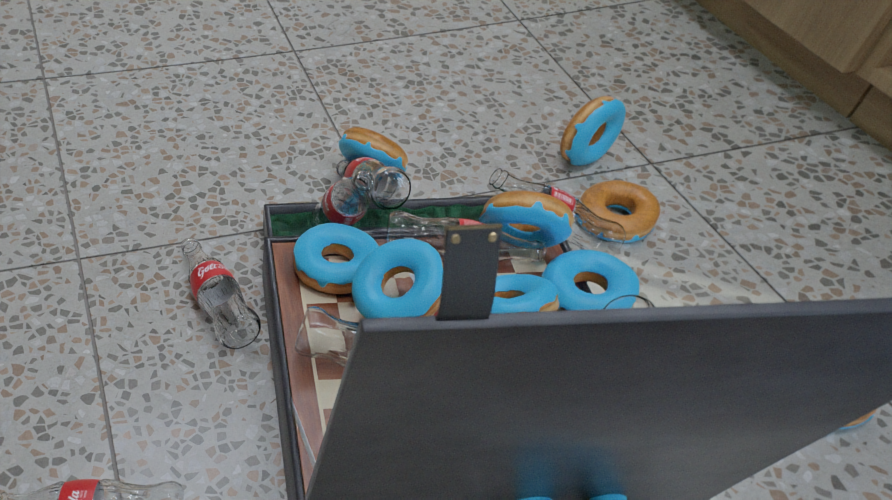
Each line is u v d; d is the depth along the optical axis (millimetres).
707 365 489
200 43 1370
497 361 465
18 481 818
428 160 1184
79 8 1424
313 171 1159
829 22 1202
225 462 839
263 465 838
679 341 458
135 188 1121
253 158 1174
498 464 624
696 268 1052
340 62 1347
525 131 1236
